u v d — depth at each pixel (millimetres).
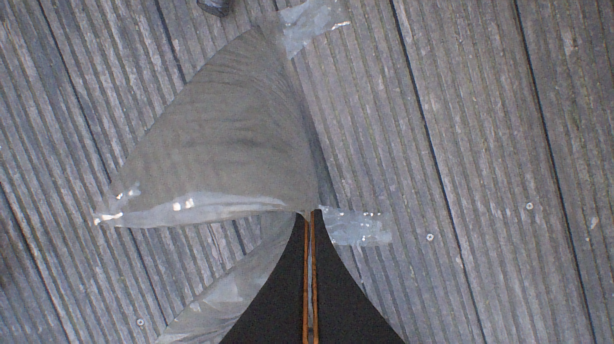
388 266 468
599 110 441
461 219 460
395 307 476
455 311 476
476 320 478
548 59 434
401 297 474
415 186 455
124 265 470
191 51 435
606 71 435
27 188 457
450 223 461
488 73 436
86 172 454
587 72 436
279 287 99
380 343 80
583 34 430
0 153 452
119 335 483
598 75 436
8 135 449
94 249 467
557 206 457
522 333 480
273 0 427
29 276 473
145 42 434
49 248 468
